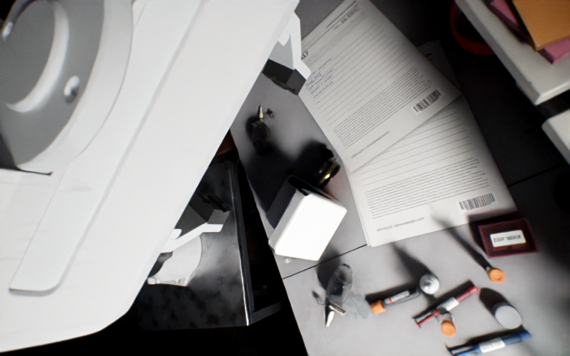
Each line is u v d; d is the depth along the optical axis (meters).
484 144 0.467
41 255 0.100
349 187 0.559
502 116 0.464
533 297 0.416
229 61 0.113
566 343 0.394
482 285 0.445
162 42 0.094
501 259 0.439
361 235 0.536
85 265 0.112
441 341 0.458
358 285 0.526
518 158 0.447
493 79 0.476
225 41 0.107
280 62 0.160
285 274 0.593
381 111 0.547
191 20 0.097
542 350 0.404
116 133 0.098
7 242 0.088
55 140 0.074
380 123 0.545
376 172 0.538
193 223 0.166
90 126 0.075
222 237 0.786
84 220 0.105
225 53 0.110
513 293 0.427
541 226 0.423
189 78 0.104
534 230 0.426
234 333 1.565
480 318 0.440
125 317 1.957
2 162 0.086
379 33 0.572
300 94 0.632
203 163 0.130
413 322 0.479
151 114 0.101
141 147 0.104
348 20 0.607
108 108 0.076
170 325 0.824
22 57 0.084
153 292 0.871
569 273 0.403
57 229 0.100
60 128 0.074
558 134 0.269
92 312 0.127
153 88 0.099
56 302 0.111
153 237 0.130
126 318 1.951
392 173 0.525
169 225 0.134
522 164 0.443
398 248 0.505
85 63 0.073
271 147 0.651
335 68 0.604
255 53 0.120
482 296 0.443
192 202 0.177
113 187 0.104
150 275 0.715
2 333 0.101
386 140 0.535
